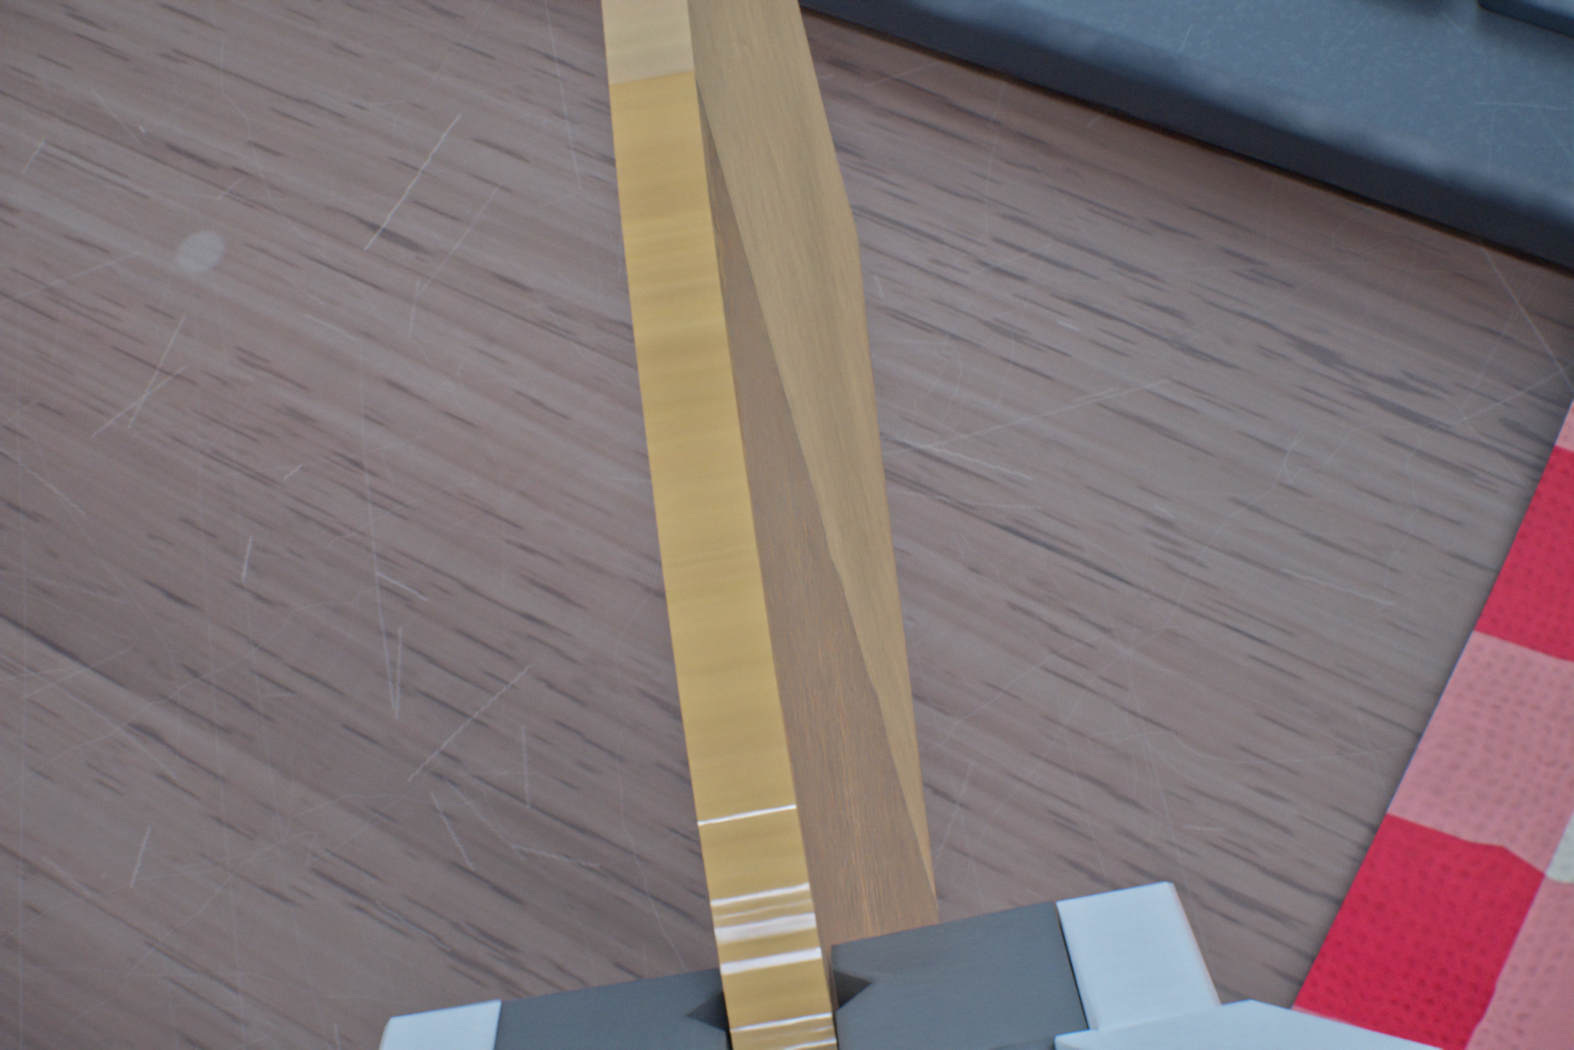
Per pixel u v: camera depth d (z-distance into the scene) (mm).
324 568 405
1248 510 386
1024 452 396
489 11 451
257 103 450
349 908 378
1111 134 420
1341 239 405
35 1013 378
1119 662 378
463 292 425
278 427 418
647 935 370
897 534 393
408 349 421
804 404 188
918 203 420
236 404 421
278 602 403
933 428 400
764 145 189
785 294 187
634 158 145
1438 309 397
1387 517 382
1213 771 368
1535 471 382
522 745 386
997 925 131
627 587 396
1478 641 367
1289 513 385
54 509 417
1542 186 388
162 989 377
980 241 415
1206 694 374
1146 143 419
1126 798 369
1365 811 362
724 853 128
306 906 379
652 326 140
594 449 408
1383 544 380
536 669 392
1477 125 394
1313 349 397
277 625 402
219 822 388
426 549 404
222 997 375
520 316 421
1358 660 373
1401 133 395
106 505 416
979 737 376
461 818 382
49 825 392
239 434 419
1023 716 377
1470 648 367
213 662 400
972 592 387
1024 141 422
